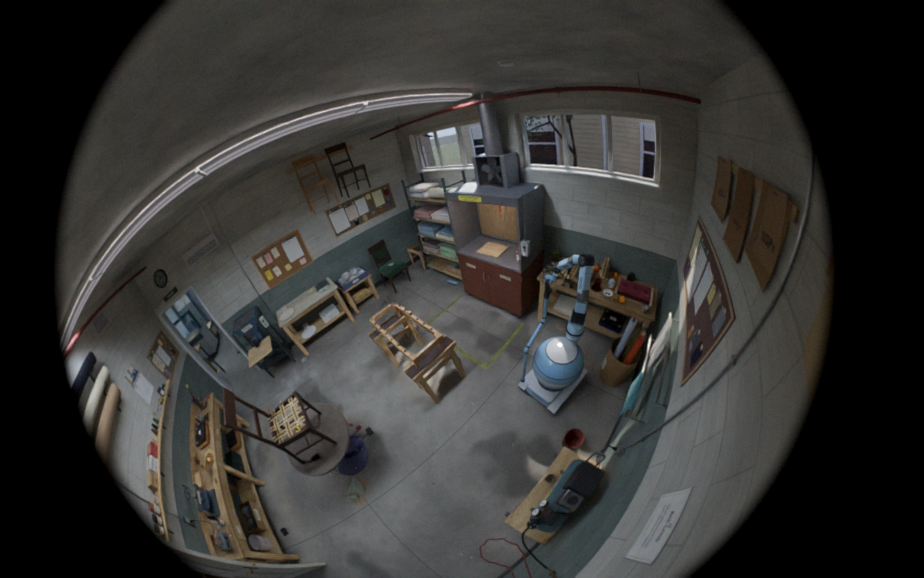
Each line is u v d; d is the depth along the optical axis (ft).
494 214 10.596
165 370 4.063
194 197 4.097
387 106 5.058
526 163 8.619
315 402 8.374
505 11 1.313
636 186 5.488
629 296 6.290
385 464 5.901
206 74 0.636
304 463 4.266
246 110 1.897
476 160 8.856
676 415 1.827
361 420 7.519
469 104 6.390
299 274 11.332
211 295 7.656
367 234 13.795
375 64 2.466
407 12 1.221
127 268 2.659
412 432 6.906
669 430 1.819
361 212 13.028
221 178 4.570
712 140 1.920
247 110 1.918
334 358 10.580
